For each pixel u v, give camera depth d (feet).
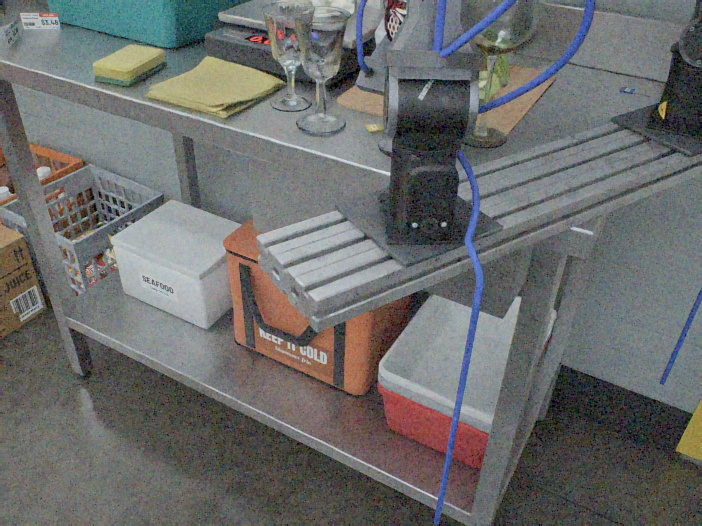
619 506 4.858
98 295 5.463
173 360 4.878
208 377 4.749
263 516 4.709
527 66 3.921
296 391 4.664
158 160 6.583
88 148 7.067
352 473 5.024
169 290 5.114
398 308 4.703
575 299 4.617
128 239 5.153
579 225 2.499
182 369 4.806
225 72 3.573
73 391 5.612
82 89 3.522
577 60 3.943
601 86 3.689
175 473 4.980
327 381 4.701
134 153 6.717
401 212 2.067
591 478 5.049
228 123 3.152
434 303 4.706
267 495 4.849
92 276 6.056
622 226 4.479
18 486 4.851
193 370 4.801
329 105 3.362
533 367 3.078
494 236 2.219
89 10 4.145
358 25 2.658
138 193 6.668
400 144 2.009
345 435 4.362
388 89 1.917
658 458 5.219
